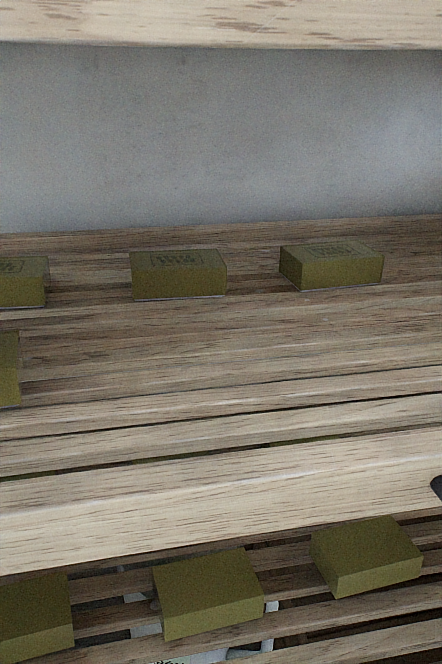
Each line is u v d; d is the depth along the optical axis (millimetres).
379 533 532
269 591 508
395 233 698
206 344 437
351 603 499
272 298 530
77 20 184
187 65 623
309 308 505
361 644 467
